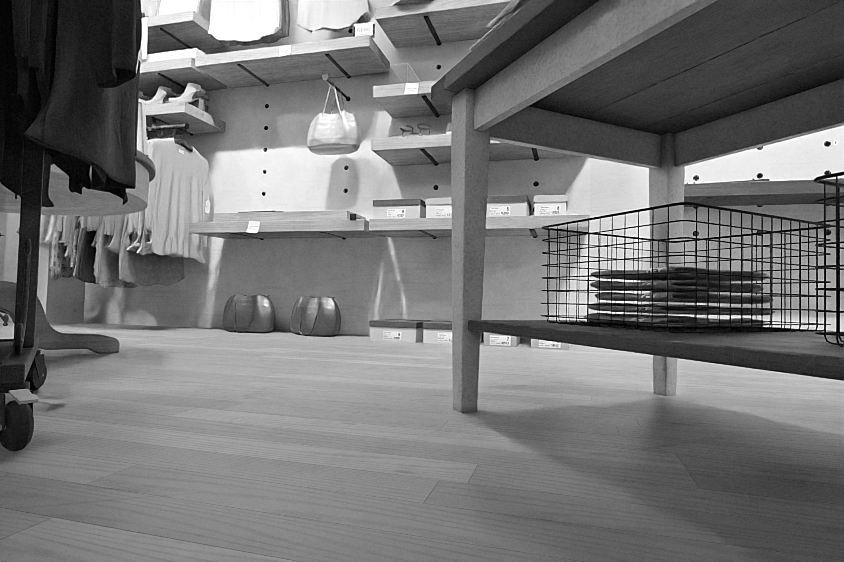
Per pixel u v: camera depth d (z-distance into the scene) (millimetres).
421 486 663
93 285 3862
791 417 1133
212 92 3643
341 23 3072
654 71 1008
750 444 903
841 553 509
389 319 3098
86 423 936
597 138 1288
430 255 3162
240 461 744
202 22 3349
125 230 3078
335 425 965
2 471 680
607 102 1169
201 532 520
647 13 688
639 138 1349
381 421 1005
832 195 2398
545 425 1005
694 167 2781
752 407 1234
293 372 1616
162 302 3687
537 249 2989
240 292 3516
